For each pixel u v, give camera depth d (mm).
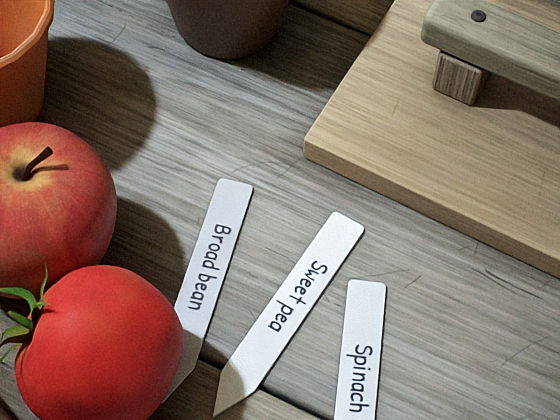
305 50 550
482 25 485
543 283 492
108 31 553
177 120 528
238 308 483
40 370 413
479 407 463
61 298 417
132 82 538
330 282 489
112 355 410
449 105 518
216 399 461
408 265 494
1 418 431
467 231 499
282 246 497
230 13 506
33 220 432
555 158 505
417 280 491
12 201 433
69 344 408
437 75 512
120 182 511
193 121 528
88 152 456
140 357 416
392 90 521
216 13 506
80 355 407
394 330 479
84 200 442
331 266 491
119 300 418
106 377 410
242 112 531
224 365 471
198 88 537
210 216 502
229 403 460
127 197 508
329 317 481
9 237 431
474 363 473
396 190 502
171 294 485
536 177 500
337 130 510
